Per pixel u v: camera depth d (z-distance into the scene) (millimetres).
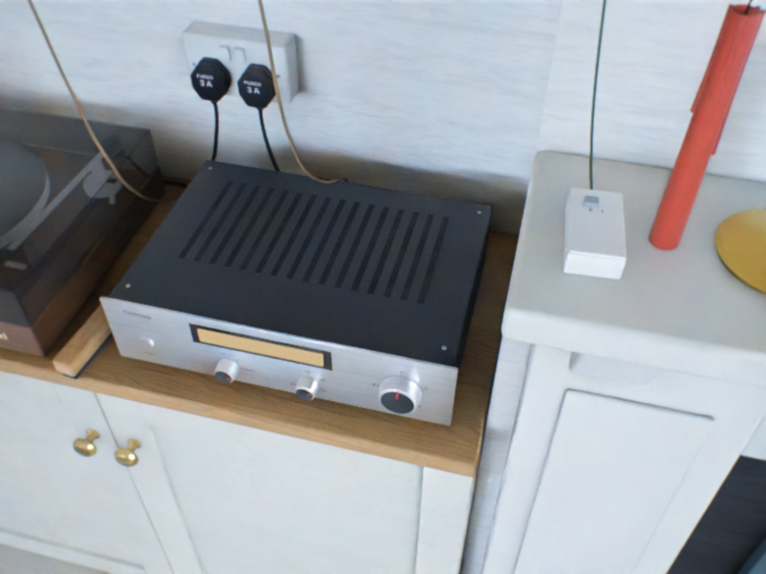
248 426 915
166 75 1094
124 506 1206
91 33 1076
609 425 757
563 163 598
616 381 719
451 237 955
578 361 645
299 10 970
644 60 543
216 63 996
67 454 1144
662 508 833
